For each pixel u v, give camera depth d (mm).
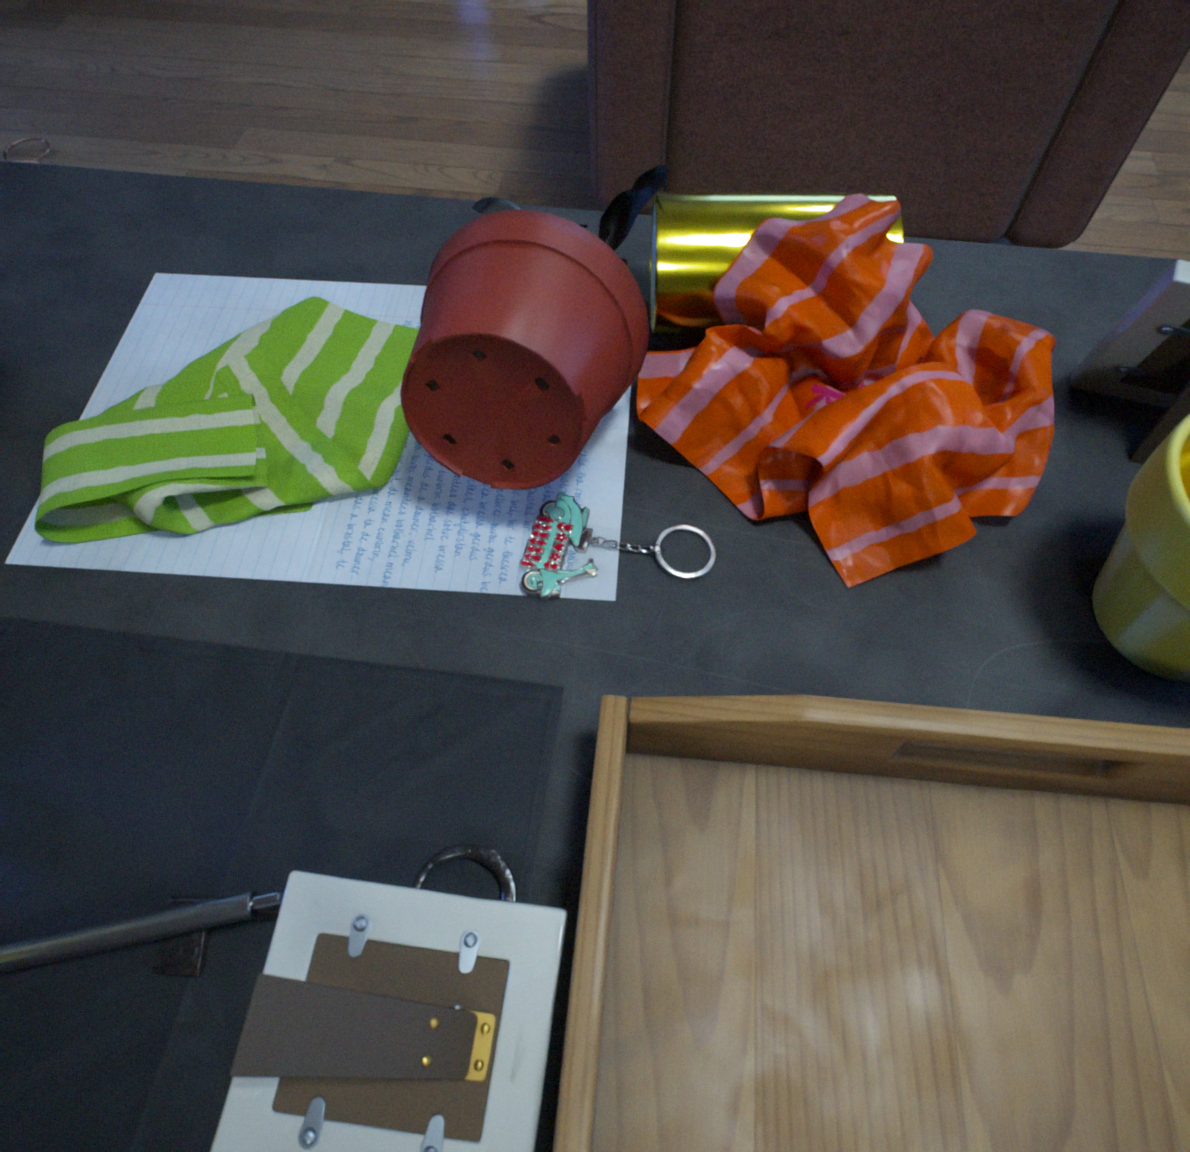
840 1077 282
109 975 305
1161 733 291
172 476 393
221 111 1850
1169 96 1886
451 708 359
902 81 1187
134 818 335
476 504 416
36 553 401
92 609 385
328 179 1723
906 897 312
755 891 313
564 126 1822
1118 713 360
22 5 2089
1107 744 289
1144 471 328
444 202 541
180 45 1993
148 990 303
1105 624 373
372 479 422
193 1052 293
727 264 418
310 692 363
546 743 351
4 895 319
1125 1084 281
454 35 2018
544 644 376
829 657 373
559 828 334
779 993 295
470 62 1955
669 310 432
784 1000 294
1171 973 299
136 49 1983
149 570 396
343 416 438
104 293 496
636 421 445
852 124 1246
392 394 448
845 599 389
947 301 494
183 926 298
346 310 481
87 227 527
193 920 298
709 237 416
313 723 356
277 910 309
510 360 332
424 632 379
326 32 2024
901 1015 292
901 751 321
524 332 325
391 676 367
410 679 366
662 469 428
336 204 540
